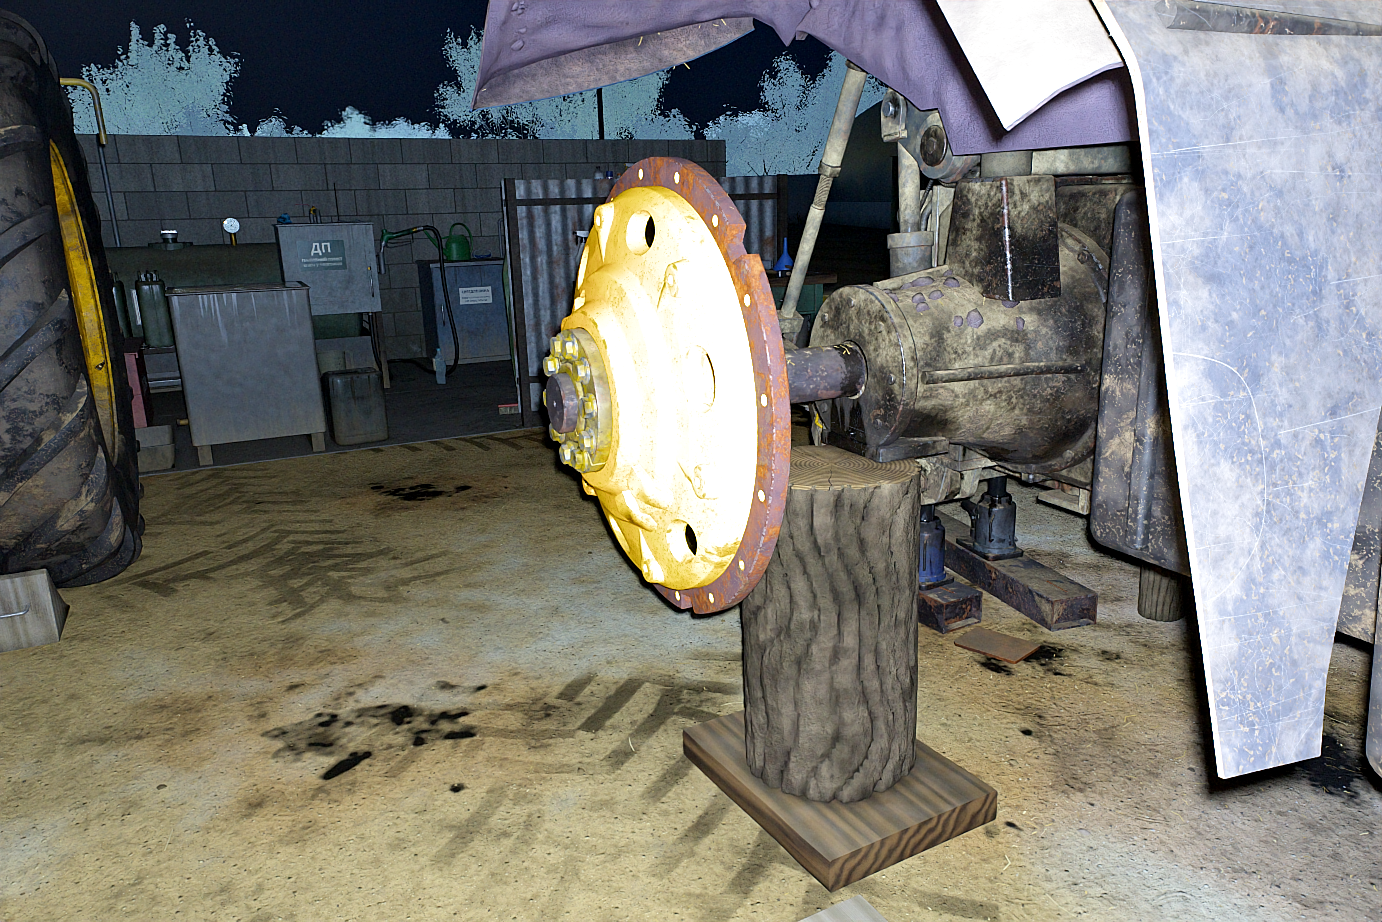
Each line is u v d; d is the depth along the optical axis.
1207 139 0.763
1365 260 0.828
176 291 5.029
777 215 6.247
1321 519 0.798
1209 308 0.761
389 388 7.139
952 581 3.069
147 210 7.470
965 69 1.940
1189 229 0.754
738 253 1.582
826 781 2.015
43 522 2.938
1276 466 0.783
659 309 1.651
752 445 1.570
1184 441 0.749
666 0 2.412
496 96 2.478
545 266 5.693
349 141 7.967
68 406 2.783
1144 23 0.763
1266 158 0.787
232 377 5.092
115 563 3.358
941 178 2.279
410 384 7.278
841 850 1.888
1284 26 0.813
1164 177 0.745
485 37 2.263
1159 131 0.744
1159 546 1.625
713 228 1.608
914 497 1.955
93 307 3.932
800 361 1.974
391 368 8.014
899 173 2.438
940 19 1.980
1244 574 0.768
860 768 2.030
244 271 7.044
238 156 7.653
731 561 1.714
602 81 2.505
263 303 5.080
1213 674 0.755
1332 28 0.838
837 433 2.166
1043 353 2.028
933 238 2.451
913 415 2.019
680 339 1.608
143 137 7.364
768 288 1.530
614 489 1.811
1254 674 0.768
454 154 8.337
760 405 1.546
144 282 6.282
